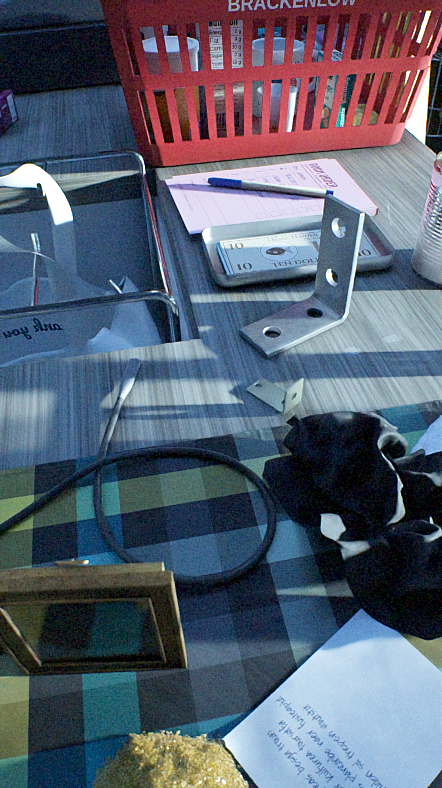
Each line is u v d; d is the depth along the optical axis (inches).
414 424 16.84
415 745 10.92
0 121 33.45
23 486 15.60
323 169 28.34
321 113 28.81
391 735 11.06
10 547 14.28
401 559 12.94
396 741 10.98
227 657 12.28
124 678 12.01
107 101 37.53
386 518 13.29
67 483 15.27
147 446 16.57
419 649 12.27
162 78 25.98
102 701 11.68
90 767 10.81
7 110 34.15
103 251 32.63
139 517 14.84
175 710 11.54
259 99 30.13
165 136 29.68
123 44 24.60
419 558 11.99
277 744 11.02
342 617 12.84
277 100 29.54
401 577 12.73
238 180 26.77
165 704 11.63
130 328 29.79
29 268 32.47
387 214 25.79
